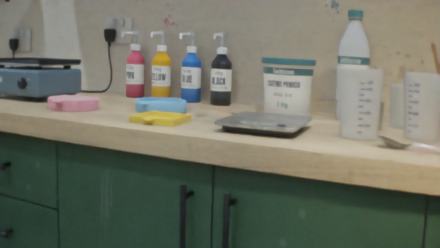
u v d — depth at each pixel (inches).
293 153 34.16
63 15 72.36
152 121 41.81
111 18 68.34
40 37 74.60
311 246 35.73
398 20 53.20
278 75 49.85
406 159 31.85
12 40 75.50
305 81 50.03
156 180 40.72
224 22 61.82
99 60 70.13
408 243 32.80
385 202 33.29
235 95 61.96
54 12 73.07
